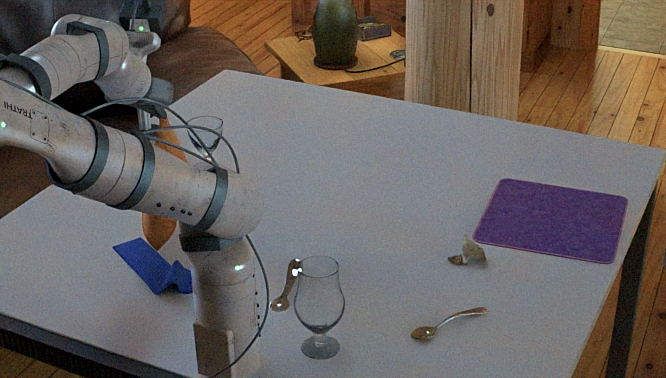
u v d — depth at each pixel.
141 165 1.246
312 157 2.179
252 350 1.523
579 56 4.980
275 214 1.967
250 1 5.782
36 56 1.233
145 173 1.247
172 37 3.265
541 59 4.945
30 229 1.926
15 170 2.937
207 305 1.467
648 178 2.076
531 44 4.716
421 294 1.723
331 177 2.098
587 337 1.626
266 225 1.931
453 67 2.578
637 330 2.999
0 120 1.076
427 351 1.584
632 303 2.332
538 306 1.685
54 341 1.618
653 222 3.557
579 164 2.135
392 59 3.372
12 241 1.887
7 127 1.083
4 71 1.213
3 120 1.079
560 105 4.458
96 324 1.654
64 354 1.603
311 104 2.424
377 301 1.707
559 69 4.830
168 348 1.598
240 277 1.451
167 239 1.811
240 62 3.087
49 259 1.831
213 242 1.432
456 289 1.734
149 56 3.209
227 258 1.448
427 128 2.299
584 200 1.994
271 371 1.546
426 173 2.108
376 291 1.733
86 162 1.181
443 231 1.903
